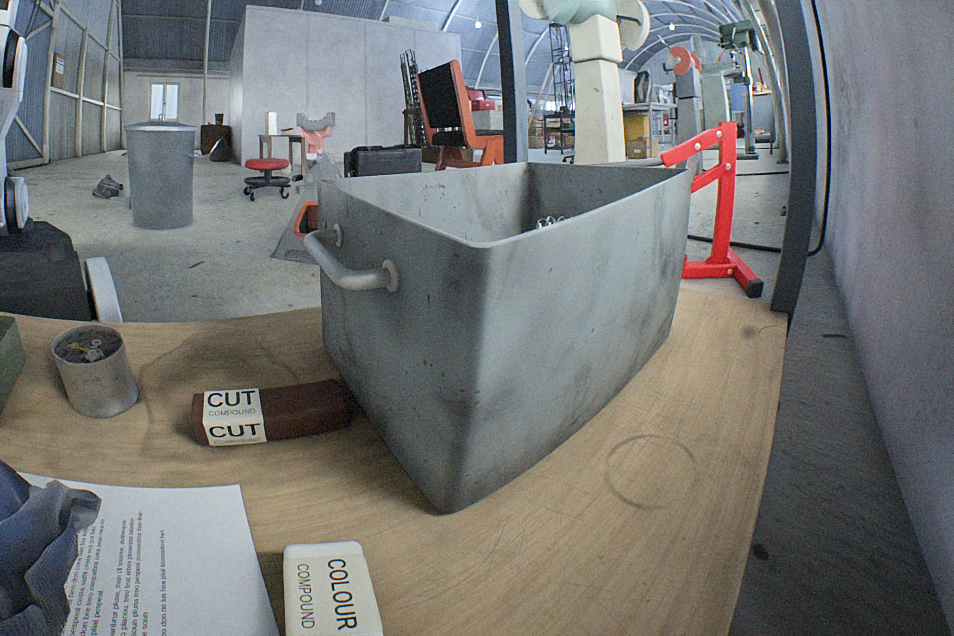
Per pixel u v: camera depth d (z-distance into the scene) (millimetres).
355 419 232
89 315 475
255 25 5200
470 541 99
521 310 143
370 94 5983
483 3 10869
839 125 388
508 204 479
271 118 4134
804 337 225
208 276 1005
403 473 168
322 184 344
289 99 5364
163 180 1489
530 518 106
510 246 141
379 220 222
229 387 262
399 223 198
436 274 161
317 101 5561
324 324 340
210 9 8194
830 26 395
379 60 6108
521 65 685
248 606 52
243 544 95
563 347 158
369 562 91
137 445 157
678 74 2146
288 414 206
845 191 316
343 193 287
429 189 424
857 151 259
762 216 900
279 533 109
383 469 173
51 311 416
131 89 8484
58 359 170
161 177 1484
